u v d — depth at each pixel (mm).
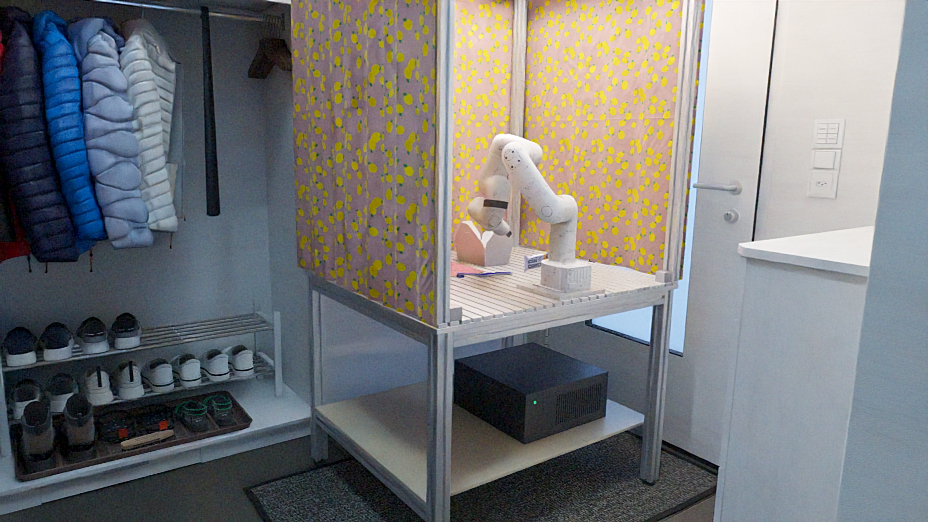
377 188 1734
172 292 2703
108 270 2549
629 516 2071
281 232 2762
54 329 2208
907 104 915
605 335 2799
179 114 2371
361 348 2653
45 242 1891
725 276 2298
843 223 1936
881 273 961
